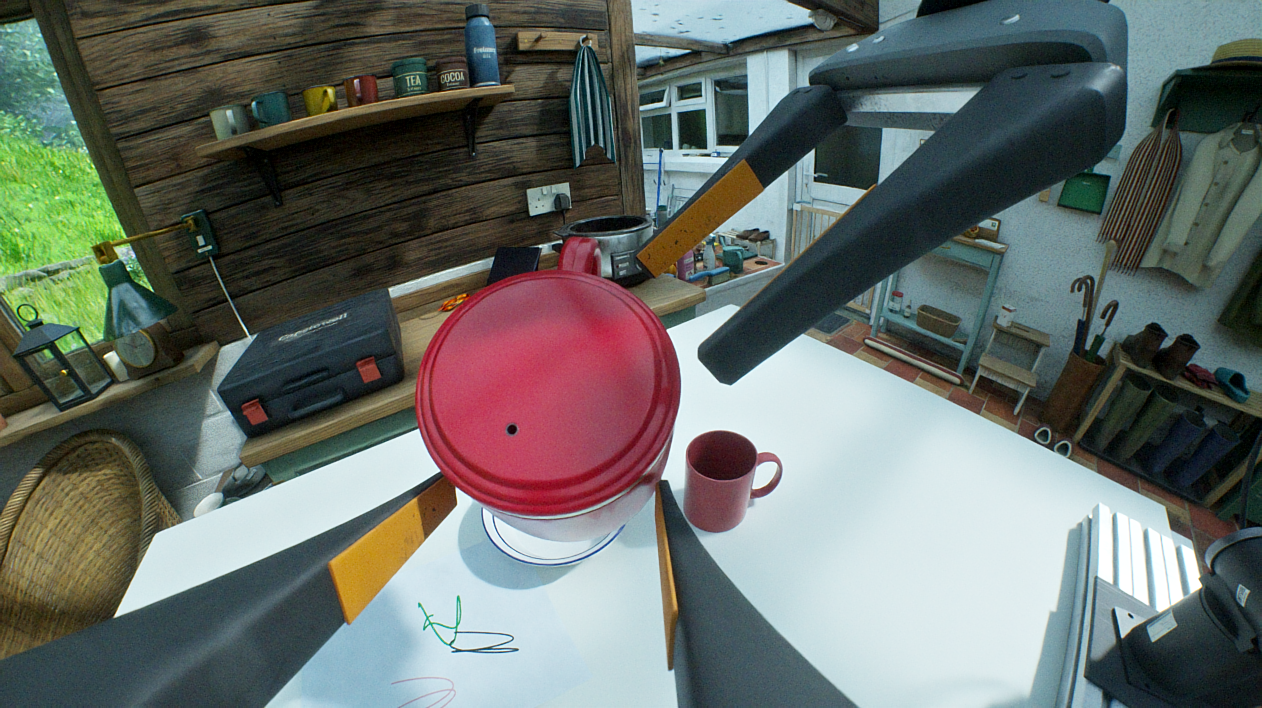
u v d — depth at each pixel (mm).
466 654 289
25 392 440
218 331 724
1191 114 677
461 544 410
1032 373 1490
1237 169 579
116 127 430
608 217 1126
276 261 770
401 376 675
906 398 578
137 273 2414
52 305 1396
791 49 2295
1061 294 1372
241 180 646
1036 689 180
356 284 927
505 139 1031
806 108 148
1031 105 55
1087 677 151
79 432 531
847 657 258
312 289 855
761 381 672
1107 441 1104
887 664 242
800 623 298
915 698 210
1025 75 60
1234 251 635
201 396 733
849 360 704
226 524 393
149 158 495
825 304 92
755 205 3189
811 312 93
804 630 291
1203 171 663
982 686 199
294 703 218
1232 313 691
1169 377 852
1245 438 701
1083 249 1220
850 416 561
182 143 530
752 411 602
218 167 601
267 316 799
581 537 136
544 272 134
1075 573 249
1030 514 329
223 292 705
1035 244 1429
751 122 2861
